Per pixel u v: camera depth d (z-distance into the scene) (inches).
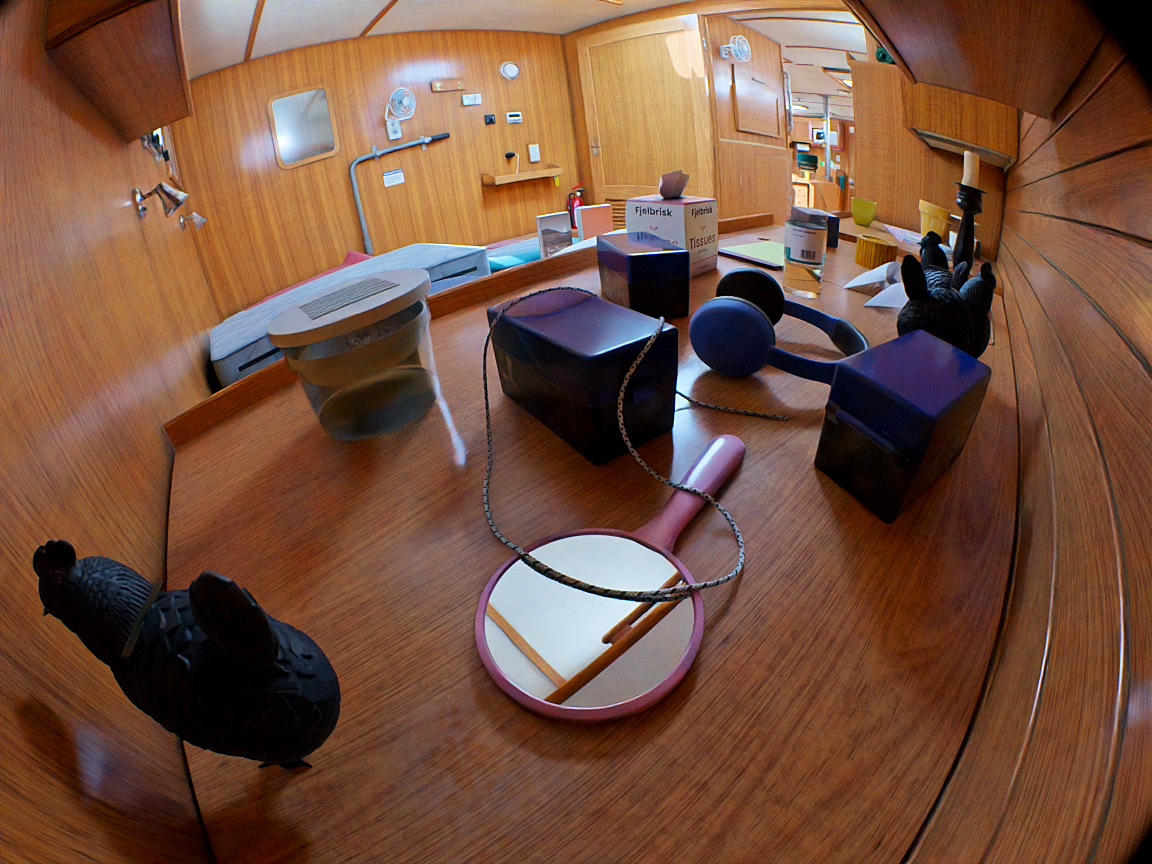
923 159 36.11
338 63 61.19
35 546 4.57
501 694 7.64
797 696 6.60
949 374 8.46
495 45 78.09
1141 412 2.24
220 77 47.45
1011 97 6.54
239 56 45.22
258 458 15.29
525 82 88.39
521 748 6.73
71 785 2.45
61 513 6.04
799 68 99.64
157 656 3.97
